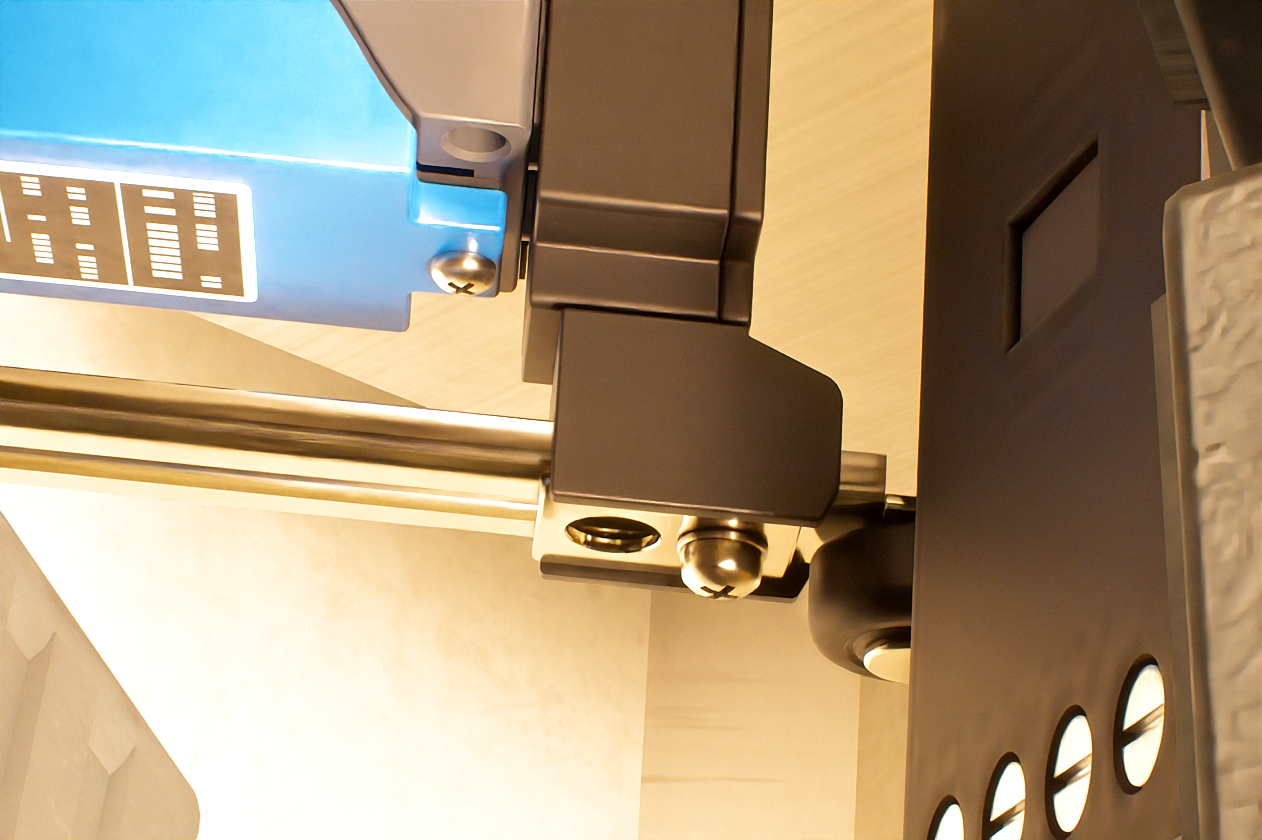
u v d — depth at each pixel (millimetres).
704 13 258
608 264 259
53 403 254
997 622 226
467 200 262
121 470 262
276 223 262
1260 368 57
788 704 693
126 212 262
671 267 260
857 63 296
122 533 624
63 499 617
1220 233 59
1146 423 207
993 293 235
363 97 255
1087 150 224
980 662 228
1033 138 232
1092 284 218
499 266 267
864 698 691
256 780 633
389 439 255
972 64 245
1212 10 66
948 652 234
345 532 656
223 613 635
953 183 246
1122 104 218
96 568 619
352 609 654
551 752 678
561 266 259
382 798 650
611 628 694
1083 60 225
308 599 648
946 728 232
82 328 627
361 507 264
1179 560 58
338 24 256
